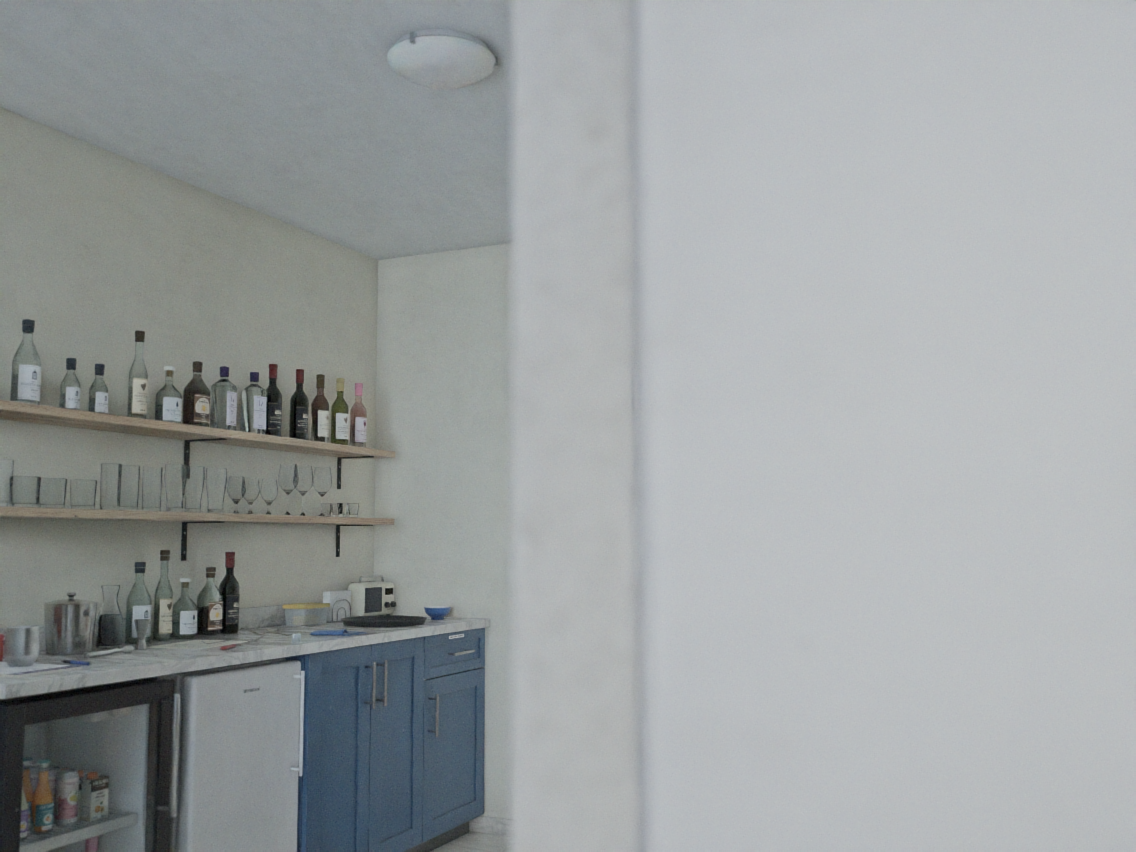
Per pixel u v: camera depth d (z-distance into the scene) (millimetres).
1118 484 242
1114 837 237
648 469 290
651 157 297
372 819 3964
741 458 279
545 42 343
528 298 337
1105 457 244
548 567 326
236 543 4244
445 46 2856
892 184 269
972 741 250
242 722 3396
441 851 4436
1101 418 245
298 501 4598
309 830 3638
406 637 4181
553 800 319
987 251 258
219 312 4212
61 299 3545
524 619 328
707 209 289
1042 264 253
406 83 3203
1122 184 247
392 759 4110
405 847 4150
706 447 283
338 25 2841
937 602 256
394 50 2905
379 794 4010
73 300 3588
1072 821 240
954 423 258
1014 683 248
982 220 259
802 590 269
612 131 330
